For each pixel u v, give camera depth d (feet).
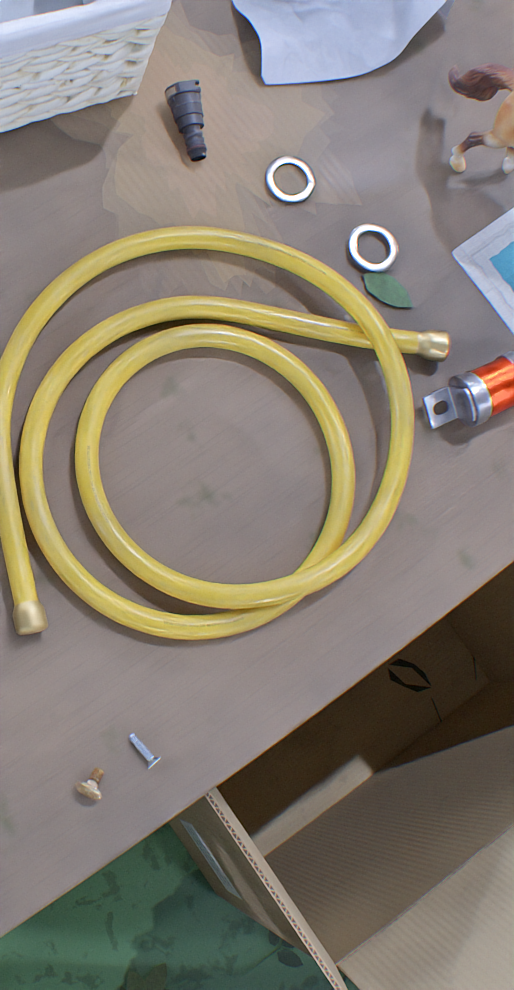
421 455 2.762
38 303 2.778
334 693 2.630
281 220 2.898
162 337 2.759
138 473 2.744
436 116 2.977
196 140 2.884
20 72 2.684
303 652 2.652
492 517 2.729
